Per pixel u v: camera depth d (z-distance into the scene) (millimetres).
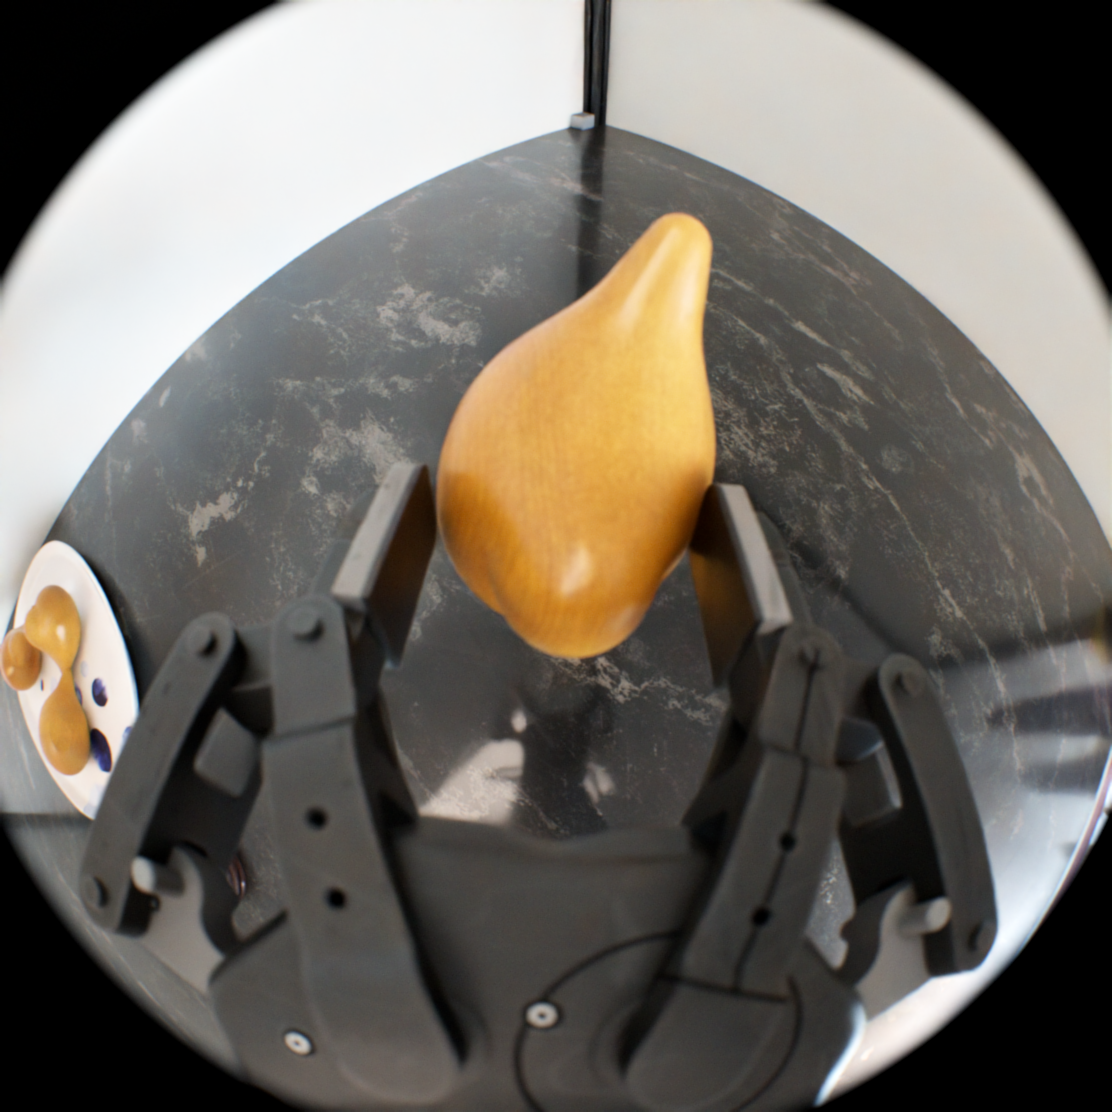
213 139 211
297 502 315
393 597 78
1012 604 278
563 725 267
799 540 301
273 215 350
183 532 311
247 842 235
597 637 82
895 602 284
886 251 403
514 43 323
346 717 51
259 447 333
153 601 292
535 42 335
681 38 301
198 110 164
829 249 419
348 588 67
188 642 54
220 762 61
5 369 160
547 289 377
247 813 58
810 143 350
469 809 251
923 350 369
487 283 382
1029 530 301
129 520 317
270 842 237
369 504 87
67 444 296
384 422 334
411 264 398
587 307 82
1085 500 314
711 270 390
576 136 510
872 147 287
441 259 398
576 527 78
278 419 341
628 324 80
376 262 403
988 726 246
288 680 54
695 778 254
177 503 320
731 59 297
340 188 387
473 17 252
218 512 315
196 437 341
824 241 425
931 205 290
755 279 388
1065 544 294
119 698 257
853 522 304
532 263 391
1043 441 340
